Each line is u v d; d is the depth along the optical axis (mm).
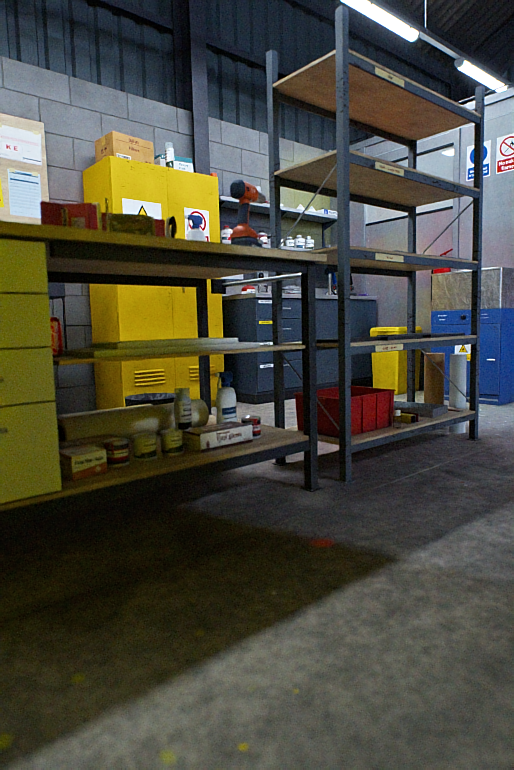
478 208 2646
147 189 3645
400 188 2531
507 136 4109
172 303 3833
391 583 1276
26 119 3522
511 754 765
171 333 3846
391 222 4984
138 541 1570
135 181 3583
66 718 860
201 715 859
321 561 1405
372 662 981
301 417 2341
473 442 2725
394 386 4580
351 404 2192
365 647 1027
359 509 1789
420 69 6810
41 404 1322
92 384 3960
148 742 806
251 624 1117
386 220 5018
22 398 1291
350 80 2165
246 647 1037
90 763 769
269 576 1328
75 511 1846
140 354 1549
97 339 3861
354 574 1327
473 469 2232
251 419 1955
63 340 3795
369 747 785
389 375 4605
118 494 1483
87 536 1619
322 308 4626
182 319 3900
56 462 1357
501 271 3754
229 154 4648
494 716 839
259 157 4873
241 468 2347
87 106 3798
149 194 3658
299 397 2334
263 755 775
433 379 3051
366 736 806
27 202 3560
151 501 1931
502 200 4182
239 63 4923
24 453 1303
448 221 4546
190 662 995
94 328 3884
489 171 4240
